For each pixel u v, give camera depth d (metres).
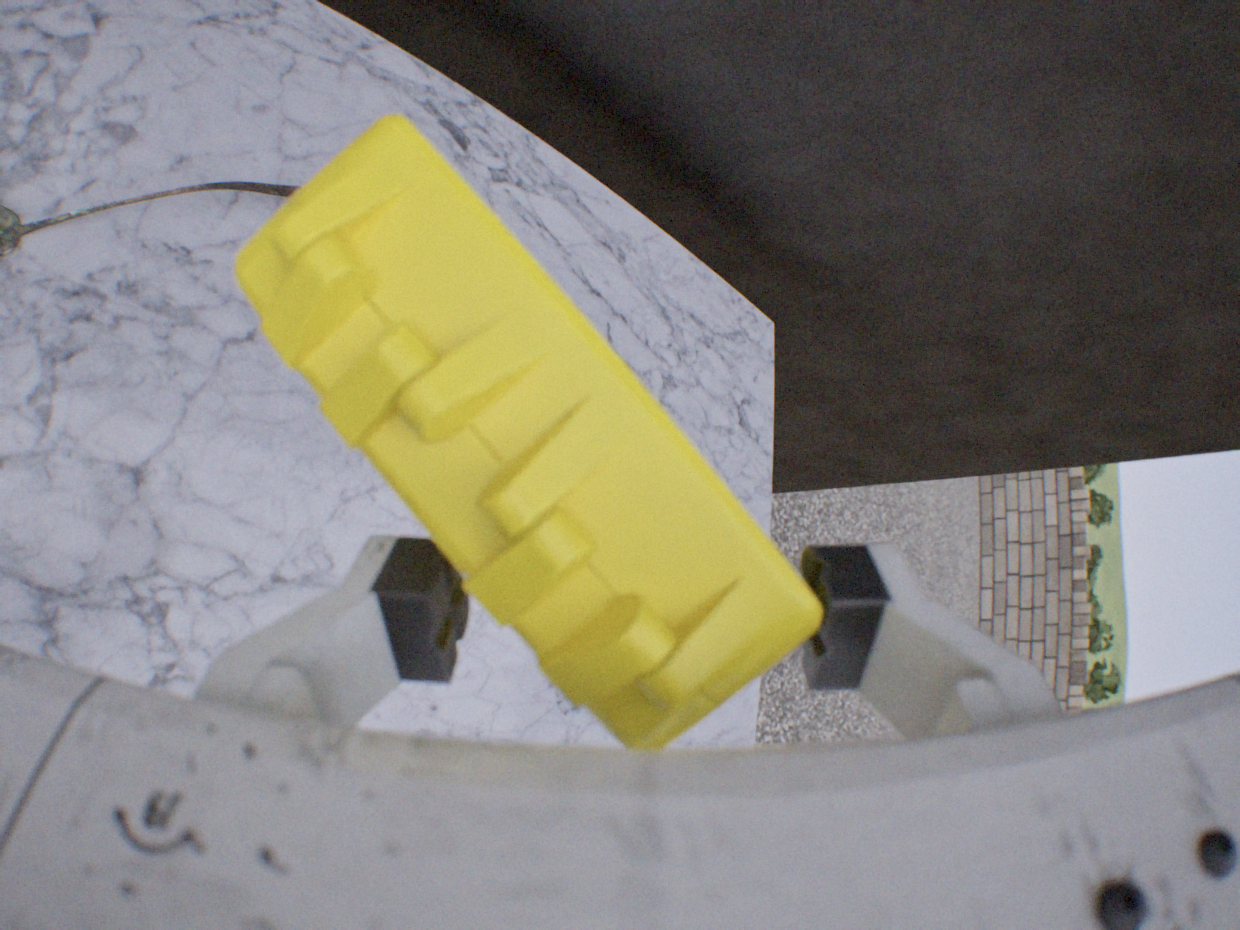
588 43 0.552
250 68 0.334
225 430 0.333
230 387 0.336
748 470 0.777
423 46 0.554
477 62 0.581
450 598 0.101
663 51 0.556
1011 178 0.637
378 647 0.089
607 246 0.610
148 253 0.293
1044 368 1.118
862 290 0.971
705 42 0.537
